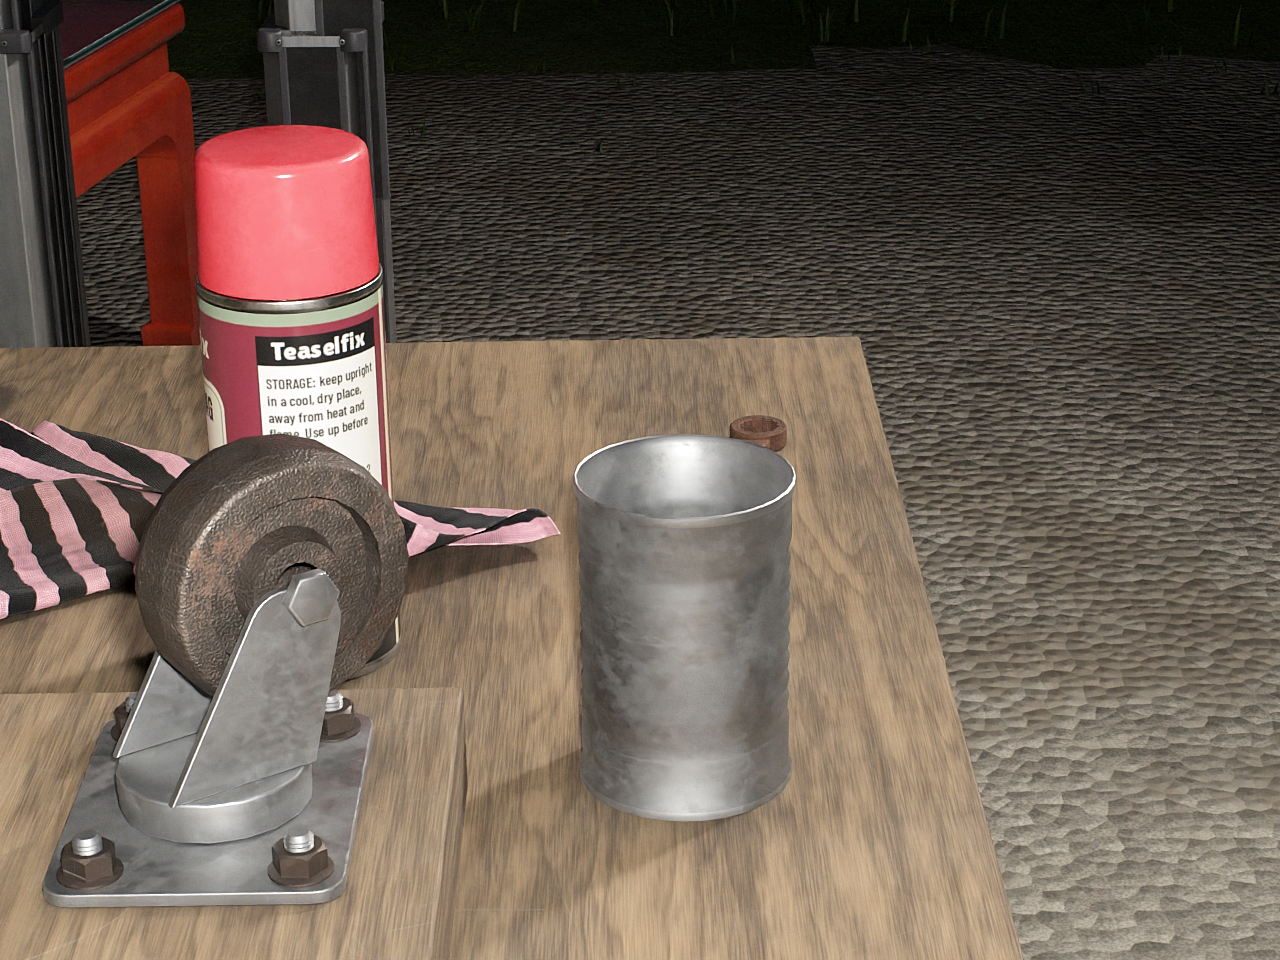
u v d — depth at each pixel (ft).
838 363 4.186
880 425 3.929
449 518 3.515
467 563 3.474
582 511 2.778
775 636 2.811
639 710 2.800
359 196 2.976
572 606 3.345
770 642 2.803
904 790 2.891
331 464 2.283
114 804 2.363
